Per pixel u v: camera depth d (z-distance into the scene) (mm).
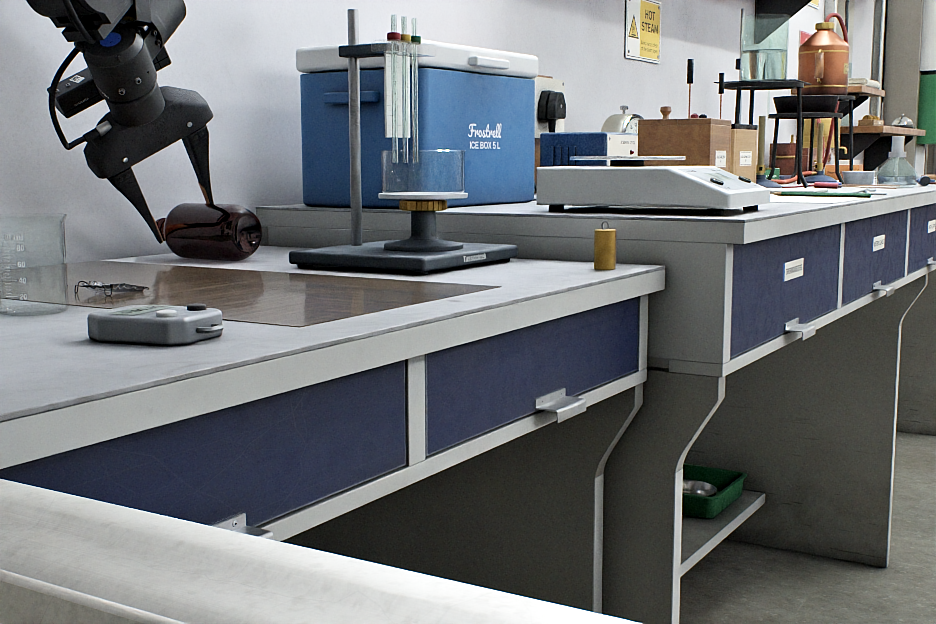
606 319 1112
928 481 2949
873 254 1775
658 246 1196
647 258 1205
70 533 278
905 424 3467
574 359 1056
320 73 1428
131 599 244
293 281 1039
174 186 1378
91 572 255
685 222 1178
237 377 636
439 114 1385
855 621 2064
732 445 2473
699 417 1196
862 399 2315
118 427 565
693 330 1187
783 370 2393
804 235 1416
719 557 2395
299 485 721
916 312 3410
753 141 1793
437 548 1357
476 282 1032
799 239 1398
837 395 2341
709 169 1324
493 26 2000
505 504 1299
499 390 936
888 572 2306
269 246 1459
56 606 248
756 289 1260
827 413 2356
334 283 1021
